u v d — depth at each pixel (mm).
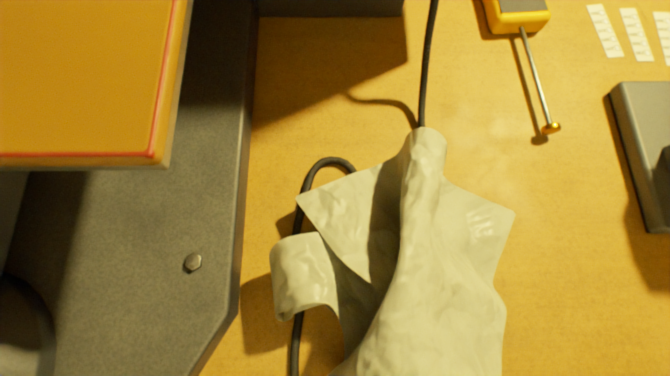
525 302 326
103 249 293
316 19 426
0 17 179
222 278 285
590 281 331
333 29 422
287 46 414
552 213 351
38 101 164
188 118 330
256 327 321
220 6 370
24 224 300
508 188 360
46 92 165
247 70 348
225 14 367
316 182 363
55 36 175
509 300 327
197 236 296
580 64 405
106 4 181
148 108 162
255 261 339
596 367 309
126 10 179
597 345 314
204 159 317
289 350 315
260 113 388
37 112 162
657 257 338
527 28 407
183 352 269
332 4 386
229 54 351
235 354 314
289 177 365
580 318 321
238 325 321
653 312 323
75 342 271
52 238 296
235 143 322
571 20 424
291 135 379
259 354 314
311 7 390
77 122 160
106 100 164
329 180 363
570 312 323
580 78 399
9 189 256
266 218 352
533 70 384
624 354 312
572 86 396
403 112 387
